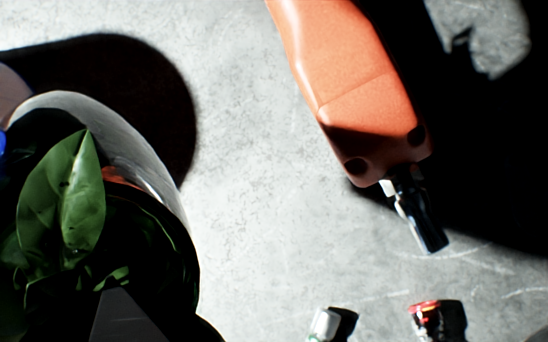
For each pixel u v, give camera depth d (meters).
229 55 0.468
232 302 0.461
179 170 0.470
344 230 0.451
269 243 0.459
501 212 0.437
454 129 0.443
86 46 0.484
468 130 0.442
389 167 0.324
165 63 0.475
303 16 0.313
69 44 0.486
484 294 0.436
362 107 0.308
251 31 0.466
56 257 0.194
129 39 0.480
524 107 0.437
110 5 0.483
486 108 0.441
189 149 0.470
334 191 0.454
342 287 0.450
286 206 0.458
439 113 0.445
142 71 0.477
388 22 0.452
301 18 0.313
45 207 0.190
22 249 0.189
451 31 0.446
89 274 0.202
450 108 0.444
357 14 0.310
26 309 0.185
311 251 0.454
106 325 0.170
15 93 0.456
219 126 0.467
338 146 0.311
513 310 0.433
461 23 0.445
